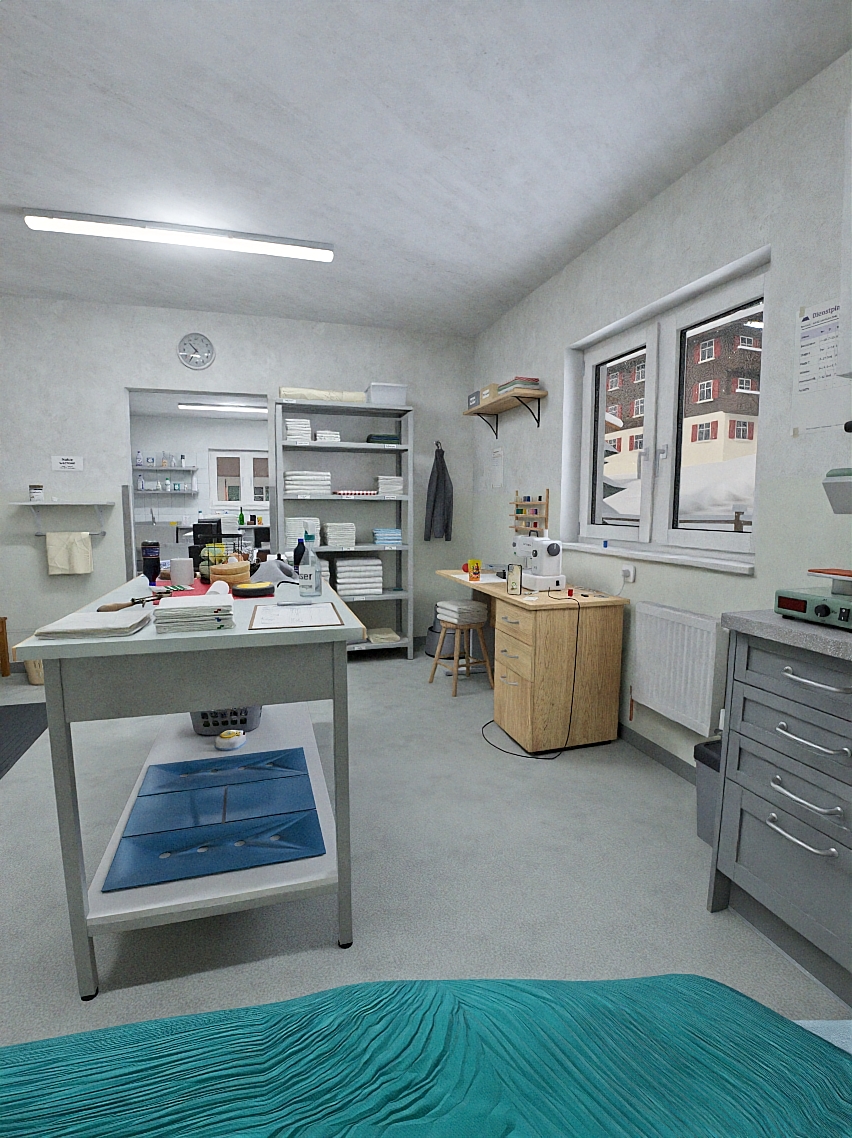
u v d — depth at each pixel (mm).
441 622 3506
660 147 2048
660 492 2602
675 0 1411
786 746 1302
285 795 1779
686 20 1473
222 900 1312
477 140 2034
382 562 4473
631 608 2669
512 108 1858
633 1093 228
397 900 1604
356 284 3419
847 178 1285
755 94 1747
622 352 2841
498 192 2387
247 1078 231
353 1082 229
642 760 2517
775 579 1894
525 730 2563
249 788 1820
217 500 8910
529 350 3594
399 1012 261
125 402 3809
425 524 4498
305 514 4245
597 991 282
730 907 1544
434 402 4459
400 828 1977
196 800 1738
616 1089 230
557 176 2259
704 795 1866
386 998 271
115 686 1187
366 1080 230
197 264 3106
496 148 2081
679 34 1523
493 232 2749
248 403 7388
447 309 3857
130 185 2302
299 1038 248
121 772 2362
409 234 2776
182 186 2323
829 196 1638
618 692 2658
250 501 9068
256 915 1533
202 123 1924
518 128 1962
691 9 1436
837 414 1658
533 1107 223
